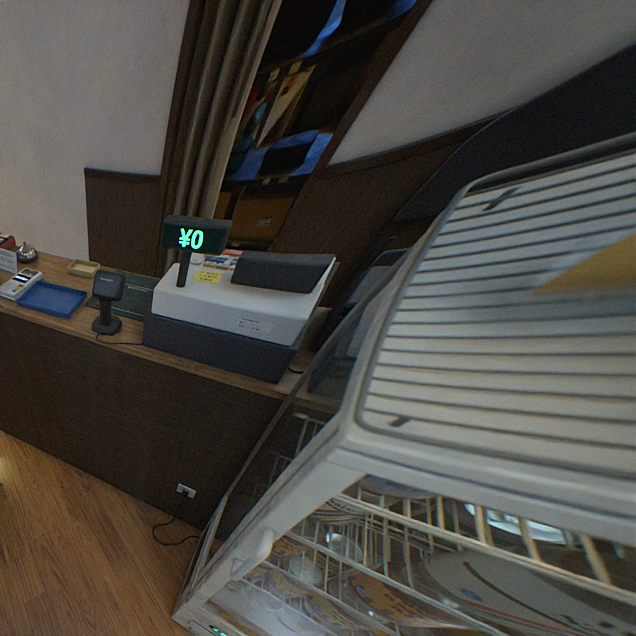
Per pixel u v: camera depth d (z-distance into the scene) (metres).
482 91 1.439
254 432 0.945
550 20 1.387
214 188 1.758
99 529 1.593
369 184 1.555
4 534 1.616
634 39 1.393
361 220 1.612
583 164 0.476
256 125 2.953
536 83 1.426
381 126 1.494
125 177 1.890
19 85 1.955
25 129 2.050
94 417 1.335
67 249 2.414
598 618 0.473
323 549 0.573
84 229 2.237
